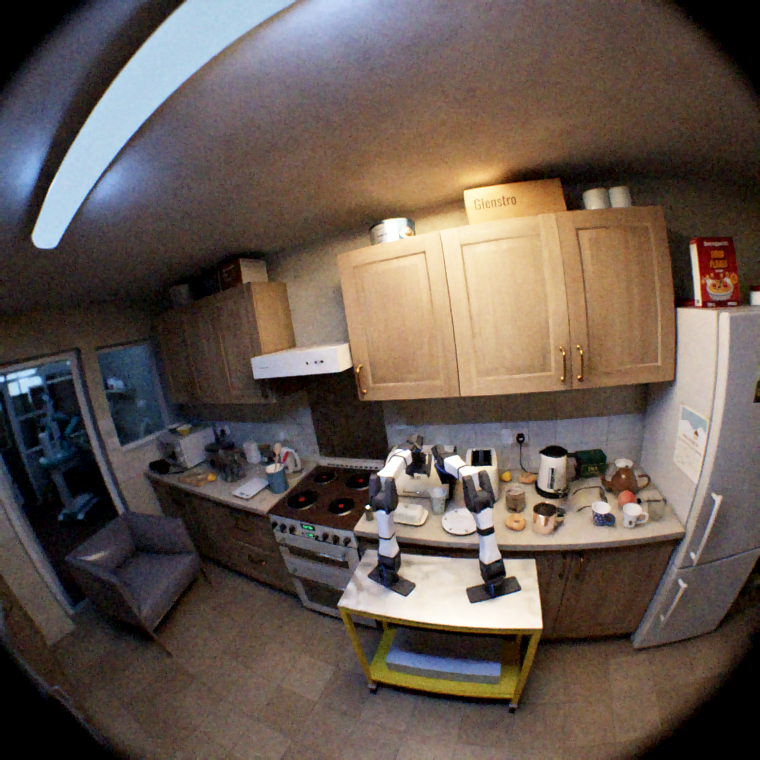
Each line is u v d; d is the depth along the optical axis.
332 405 1.902
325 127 0.665
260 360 1.484
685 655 0.638
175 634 1.342
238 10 0.215
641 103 0.480
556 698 0.791
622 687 0.685
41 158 0.345
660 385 1.046
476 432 1.597
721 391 0.619
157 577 1.393
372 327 1.351
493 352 1.179
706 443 0.696
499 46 0.395
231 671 1.141
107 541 1.438
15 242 0.565
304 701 0.995
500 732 0.710
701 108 0.391
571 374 1.077
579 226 0.949
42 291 1.089
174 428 2.237
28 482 2.719
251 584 1.896
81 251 0.900
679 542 0.770
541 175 1.074
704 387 0.716
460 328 1.208
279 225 1.363
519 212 1.055
